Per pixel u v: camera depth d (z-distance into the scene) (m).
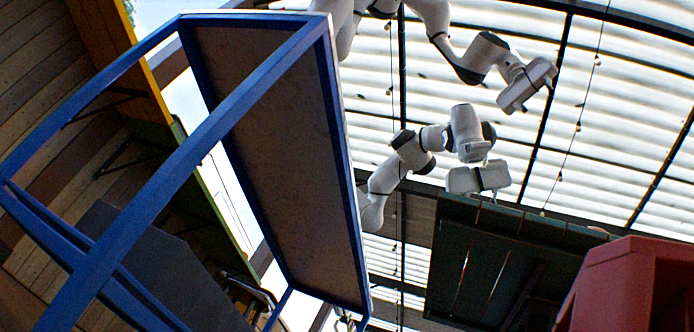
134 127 1.686
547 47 2.488
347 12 0.963
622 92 2.431
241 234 6.454
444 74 2.989
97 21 1.218
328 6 0.928
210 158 5.216
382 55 3.065
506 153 3.287
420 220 4.476
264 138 0.950
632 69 2.290
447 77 2.987
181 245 0.525
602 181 3.087
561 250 0.781
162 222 2.103
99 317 1.746
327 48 0.659
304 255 1.351
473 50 1.100
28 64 1.152
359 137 3.847
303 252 1.336
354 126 3.768
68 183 1.468
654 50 2.105
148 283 0.483
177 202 2.109
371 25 2.926
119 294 0.352
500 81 2.844
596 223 3.292
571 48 2.389
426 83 3.139
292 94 0.798
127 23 1.187
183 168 0.411
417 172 1.611
